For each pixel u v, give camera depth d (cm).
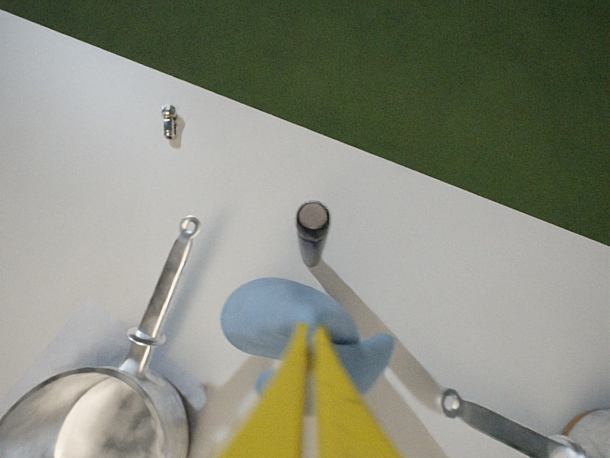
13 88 51.7
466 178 137.1
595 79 155.9
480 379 34.2
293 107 154.0
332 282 38.5
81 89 51.3
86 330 37.1
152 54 169.9
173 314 37.6
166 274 30.0
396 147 143.9
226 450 6.4
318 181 43.8
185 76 163.4
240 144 46.5
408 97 154.6
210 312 37.6
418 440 32.3
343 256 39.7
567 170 137.3
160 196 43.6
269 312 15.6
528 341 35.5
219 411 33.7
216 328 36.9
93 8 185.2
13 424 27.6
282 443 6.5
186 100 49.8
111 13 183.1
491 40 167.5
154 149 46.5
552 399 33.3
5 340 36.9
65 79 52.2
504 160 140.0
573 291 37.4
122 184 44.4
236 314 21.6
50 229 42.1
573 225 127.9
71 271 39.9
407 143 144.6
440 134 146.0
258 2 183.5
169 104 49.6
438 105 152.3
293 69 163.3
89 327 37.2
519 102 151.7
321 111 152.7
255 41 171.6
